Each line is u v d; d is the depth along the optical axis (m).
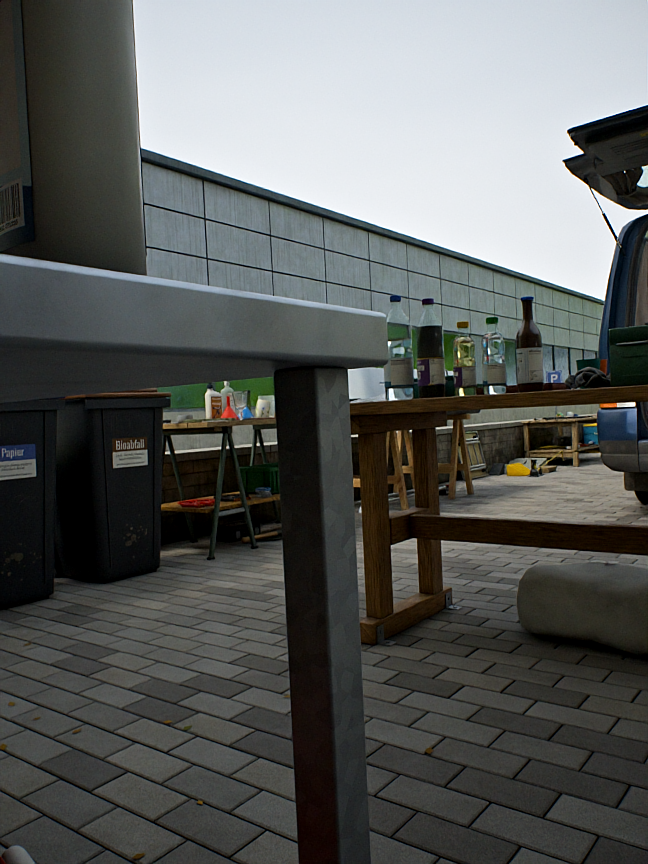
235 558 3.863
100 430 3.331
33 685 2.090
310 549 0.379
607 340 4.499
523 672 2.006
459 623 2.499
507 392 2.113
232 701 1.900
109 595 3.157
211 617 2.725
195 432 4.106
